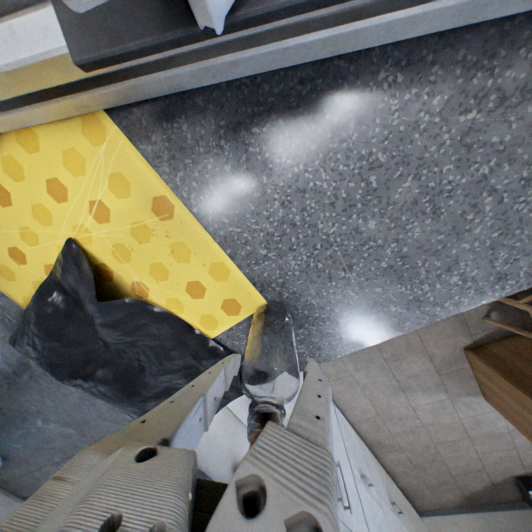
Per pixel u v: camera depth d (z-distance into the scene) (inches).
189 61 3.58
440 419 55.66
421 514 75.19
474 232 4.66
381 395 54.87
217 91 4.21
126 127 4.71
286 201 4.91
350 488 34.03
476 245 4.76
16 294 7.39
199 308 6.56
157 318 6.64
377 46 3.64
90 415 10.28
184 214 5.35
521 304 31.08
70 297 6.97
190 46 3.18
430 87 3.77
